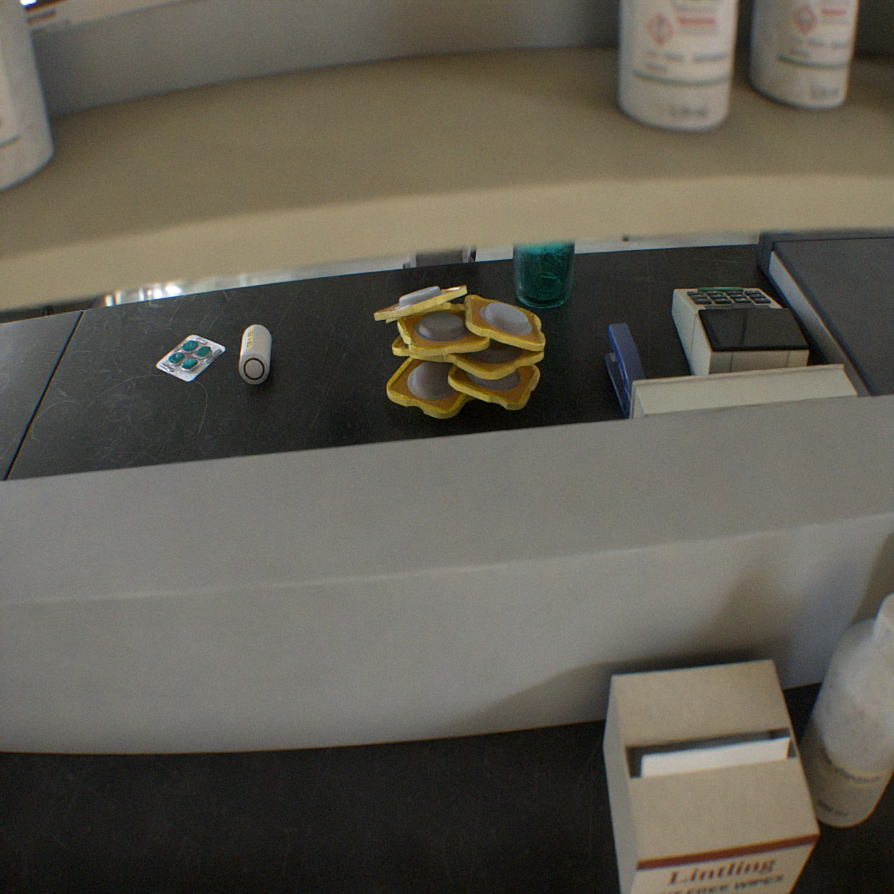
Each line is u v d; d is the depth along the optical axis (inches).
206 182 12.27
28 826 22.63
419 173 11.83
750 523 21.12
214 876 21.70
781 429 23.68
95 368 40.22
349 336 40.45
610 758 22.69
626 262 44.05
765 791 19.32
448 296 35.47
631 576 21.31
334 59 15.94
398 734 24.40
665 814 19.22
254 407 36.92
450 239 11.63
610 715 22.62
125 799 23.43
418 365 36.89
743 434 23.63
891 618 18.30
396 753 24.41
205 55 15.64
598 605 21.83
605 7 15.65
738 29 15.92
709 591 21.88
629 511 21.75
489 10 15.60
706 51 11.80
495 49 16.05
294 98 14.76
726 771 19.86
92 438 36.15
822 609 22.77
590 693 23.91
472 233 11.60
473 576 20.91
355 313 41.91
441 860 21.91
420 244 11.65
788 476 22.26
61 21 16.83
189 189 12.15
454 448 23.97
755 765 19.88
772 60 13.29
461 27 15.76
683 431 23.89
